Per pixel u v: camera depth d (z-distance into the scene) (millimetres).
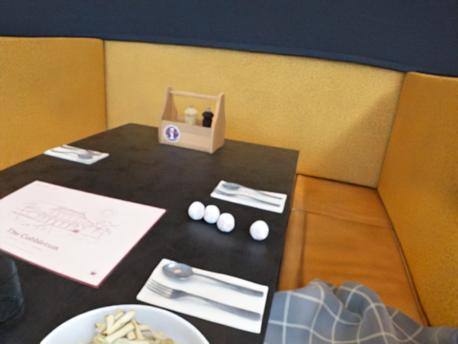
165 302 491
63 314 444
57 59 1628
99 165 1015
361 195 1721
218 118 1226
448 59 1534
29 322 416
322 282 873
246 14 1789
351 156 1784
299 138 1835
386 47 1621
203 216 763
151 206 786
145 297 497
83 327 391
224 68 1830
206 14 1856
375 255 1180
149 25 1983
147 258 595
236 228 725
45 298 467
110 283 523
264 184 987
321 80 1692
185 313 477
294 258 1124
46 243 602
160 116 1265
